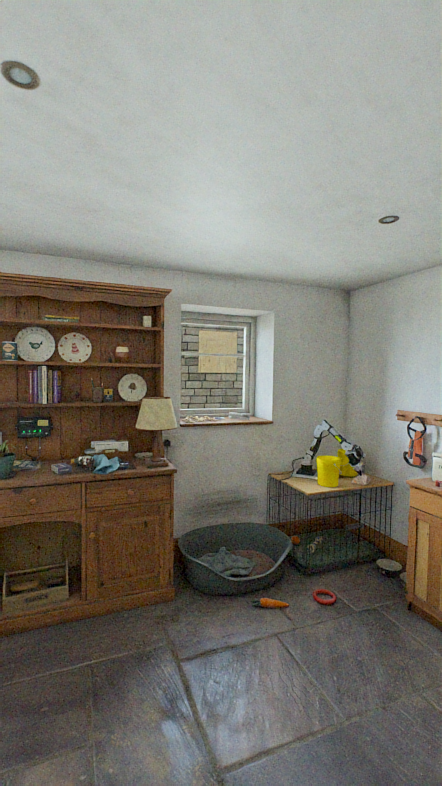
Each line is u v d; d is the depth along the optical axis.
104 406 2.588
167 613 2.242
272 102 1.045
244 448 3.042
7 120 1.136
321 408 3.299
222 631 2.094
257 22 0.808
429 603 2.155
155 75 0.957
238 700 1.651
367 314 3.154
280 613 2.258
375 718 1.572
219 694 1.680
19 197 1.637
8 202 1.687
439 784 1.318
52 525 2.507
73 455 2.531
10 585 2.261
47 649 1.936
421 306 2.666
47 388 2.354
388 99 1.027
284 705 1.627
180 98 1.035
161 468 2.308
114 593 2.240
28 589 2.262
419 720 1.564
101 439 2.573
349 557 2.822
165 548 2.342
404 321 2.803
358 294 3.252
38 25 0.823
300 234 2.018
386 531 2.972
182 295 2.787
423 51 0.874
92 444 2.521
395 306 2.880
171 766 1.368
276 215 1.784
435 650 1.969
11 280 2.176
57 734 1.483
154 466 2.334
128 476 2.205
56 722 1.533
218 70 0.938
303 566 2.696
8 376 2.364
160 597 2.335
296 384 3.191
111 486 2.198
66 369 2.487
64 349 2.459
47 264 2.445
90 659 1.873
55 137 1.215
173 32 0.835
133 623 2.147
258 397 3.345
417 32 0.826
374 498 3.090
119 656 1.900
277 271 2.742
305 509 3.261
